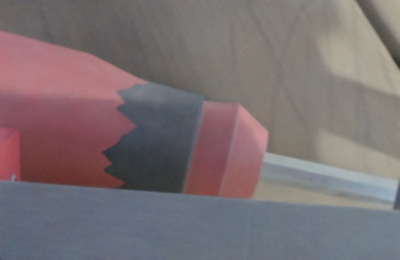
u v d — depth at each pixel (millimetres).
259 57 198
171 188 157
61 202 78
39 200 78
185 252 70
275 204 79
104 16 207
